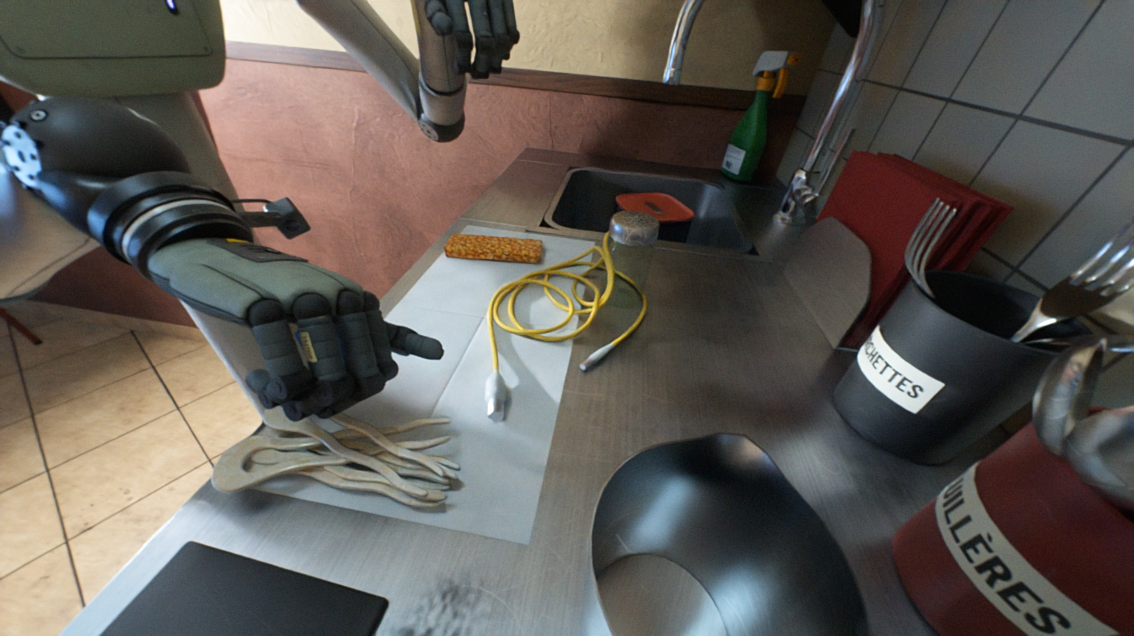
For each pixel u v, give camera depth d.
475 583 0.204
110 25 0.432
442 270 0.447
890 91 0.513
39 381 1.363
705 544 0.193
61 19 0.405
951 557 0.190
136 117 0.231
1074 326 0.236
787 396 0.327
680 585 0.205
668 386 0.326
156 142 0.234
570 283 0.444
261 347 0.188
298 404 0.213
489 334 0.358
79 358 1.458
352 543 0.216
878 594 0.213
